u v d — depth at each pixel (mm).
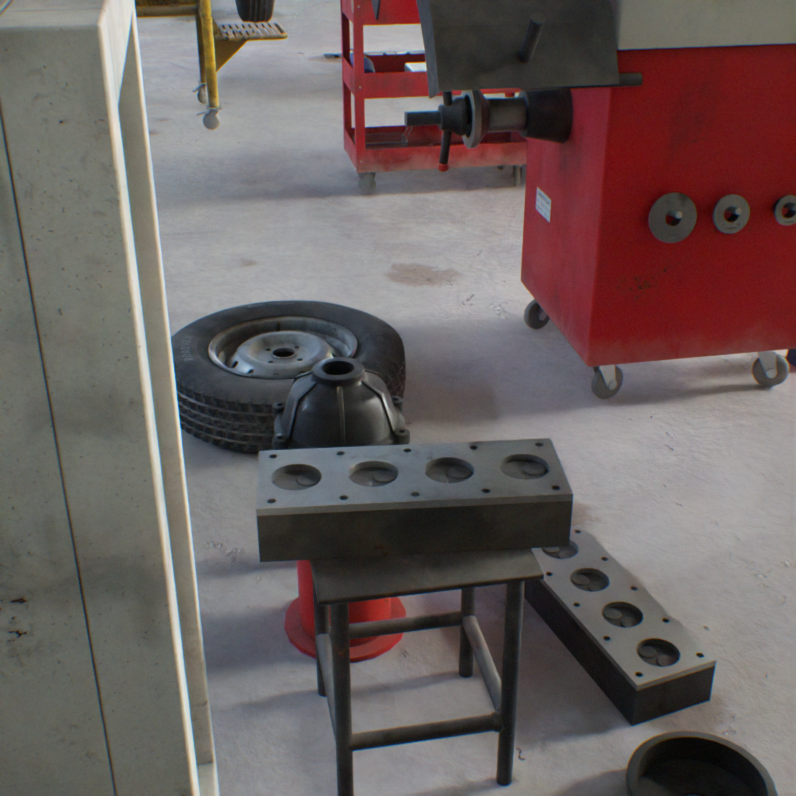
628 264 2530
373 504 1449
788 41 2337
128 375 694
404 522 1466
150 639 790
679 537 2221
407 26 7760
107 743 828
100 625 776
